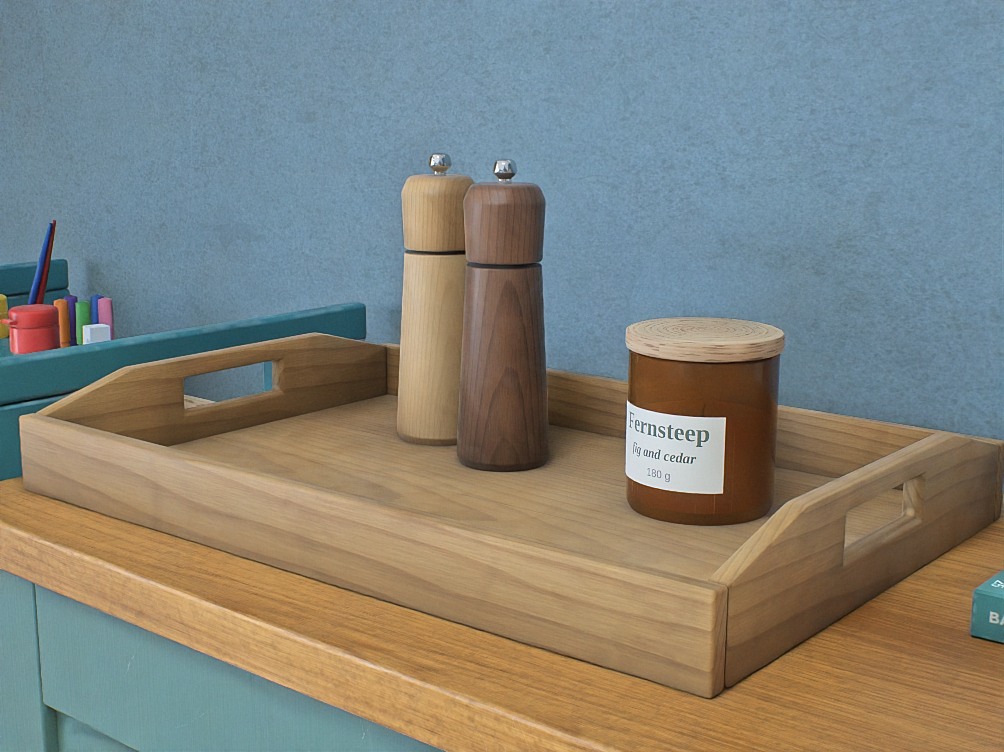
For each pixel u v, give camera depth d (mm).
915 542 718
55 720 825
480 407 865
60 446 825
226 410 958
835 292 945
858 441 847
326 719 654
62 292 1470
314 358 1014
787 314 971
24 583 808
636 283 1047
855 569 666
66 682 795
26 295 1440
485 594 640
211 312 1366
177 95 1353
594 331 1077
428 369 921
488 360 859
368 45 1184
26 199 1543
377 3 1171
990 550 758
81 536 773
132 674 751
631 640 595
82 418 870
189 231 1370
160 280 1410
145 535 776
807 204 949
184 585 701
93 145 1450
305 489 704
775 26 945
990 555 750
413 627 650
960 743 538
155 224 1402
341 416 1007
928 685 589
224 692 701
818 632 646
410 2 1148
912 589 700
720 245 997
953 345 898
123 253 1443
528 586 624
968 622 658
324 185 1242
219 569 724
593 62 1043
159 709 740
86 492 816
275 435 953
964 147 875
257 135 1288
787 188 957
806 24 931
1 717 849
